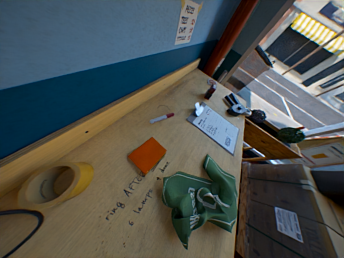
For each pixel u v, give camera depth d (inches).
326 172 31.32
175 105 17.14
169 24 10.31
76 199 7.53
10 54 4.01
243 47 29.19
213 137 15.81
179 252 7.89
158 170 10.61
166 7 8.76
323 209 27.15
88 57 6.25
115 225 7.50
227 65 34.70
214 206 10.18
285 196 34.26
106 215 7.61
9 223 6.08
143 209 8.52
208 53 33.41
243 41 28.29
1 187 6.09
